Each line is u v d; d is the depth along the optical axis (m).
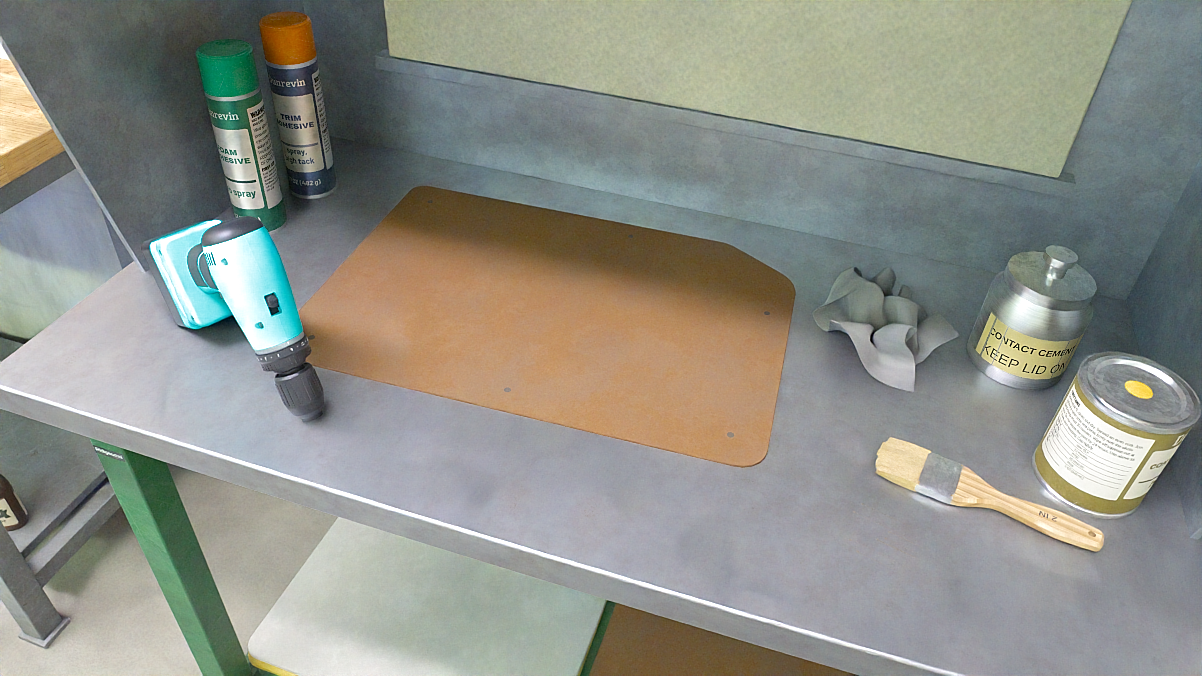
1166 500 0.845
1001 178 1.043
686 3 1.039
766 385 0.945
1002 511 0.818
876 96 1.035
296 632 1.444
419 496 0.805
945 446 0.890
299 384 0.839
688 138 1.171
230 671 1.330
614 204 1.236
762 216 1.208
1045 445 0.850
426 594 1.516
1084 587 0.760
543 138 1.241
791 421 0.908
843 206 1.161
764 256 1.151
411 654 1.425
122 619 1.645
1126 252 1.077
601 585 0.760
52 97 0.866
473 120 1.259
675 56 1.083
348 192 1.226
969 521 0.813
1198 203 0.962
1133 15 0.918
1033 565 0.776
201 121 1.086
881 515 0.814
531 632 1.469
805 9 1.000
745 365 0.970
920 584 0.755
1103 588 0.760
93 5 0.887
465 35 1.154
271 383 0.912
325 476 0.817
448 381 0.924
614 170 1.237
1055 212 1.075
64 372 0.909
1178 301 0.956
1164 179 1.010
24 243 1.832
